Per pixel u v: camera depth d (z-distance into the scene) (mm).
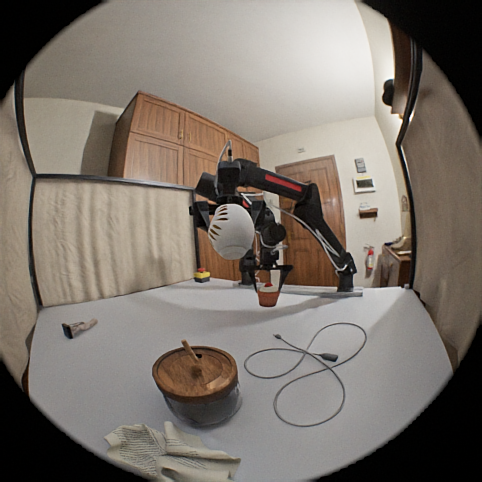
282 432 114
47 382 90
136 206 876
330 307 516
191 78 1249
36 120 628
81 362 216
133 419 120
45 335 240
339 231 2116
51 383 96
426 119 168
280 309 579
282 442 94
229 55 987
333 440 67
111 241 756
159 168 1268
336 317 438
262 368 285
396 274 908
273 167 2673
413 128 272
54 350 204
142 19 396
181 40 740
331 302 554
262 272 2371
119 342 353
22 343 116
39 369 106
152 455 56
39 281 427
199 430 127
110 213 758
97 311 524
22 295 238
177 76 1184
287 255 2598
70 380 142
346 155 1964
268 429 125
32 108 520
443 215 220
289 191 498
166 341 398
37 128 673
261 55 982
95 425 69
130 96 1286
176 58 942
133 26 434
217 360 215
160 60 919
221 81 1347
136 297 747
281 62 1051
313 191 505
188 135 1486
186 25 584
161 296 782
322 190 2239
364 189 1805
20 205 289
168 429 100
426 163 267
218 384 161
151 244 940
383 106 1070
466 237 105
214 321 530
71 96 857
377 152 1667
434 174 237
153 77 1116
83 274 619
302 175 2411
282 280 567
